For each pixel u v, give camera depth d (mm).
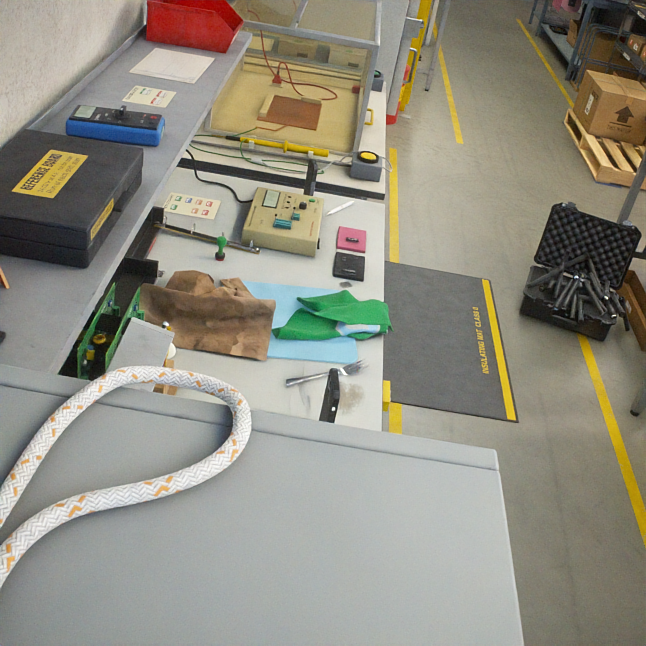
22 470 407
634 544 2605
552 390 3267
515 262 4164
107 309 1512
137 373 494
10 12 1246
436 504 455
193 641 356
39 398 471
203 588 381
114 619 357
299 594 388
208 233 2068
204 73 1744
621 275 3819
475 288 3851
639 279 4261
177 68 1741
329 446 481
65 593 364
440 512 450
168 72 1709
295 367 1662
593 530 2632
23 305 932
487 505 461
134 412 476
